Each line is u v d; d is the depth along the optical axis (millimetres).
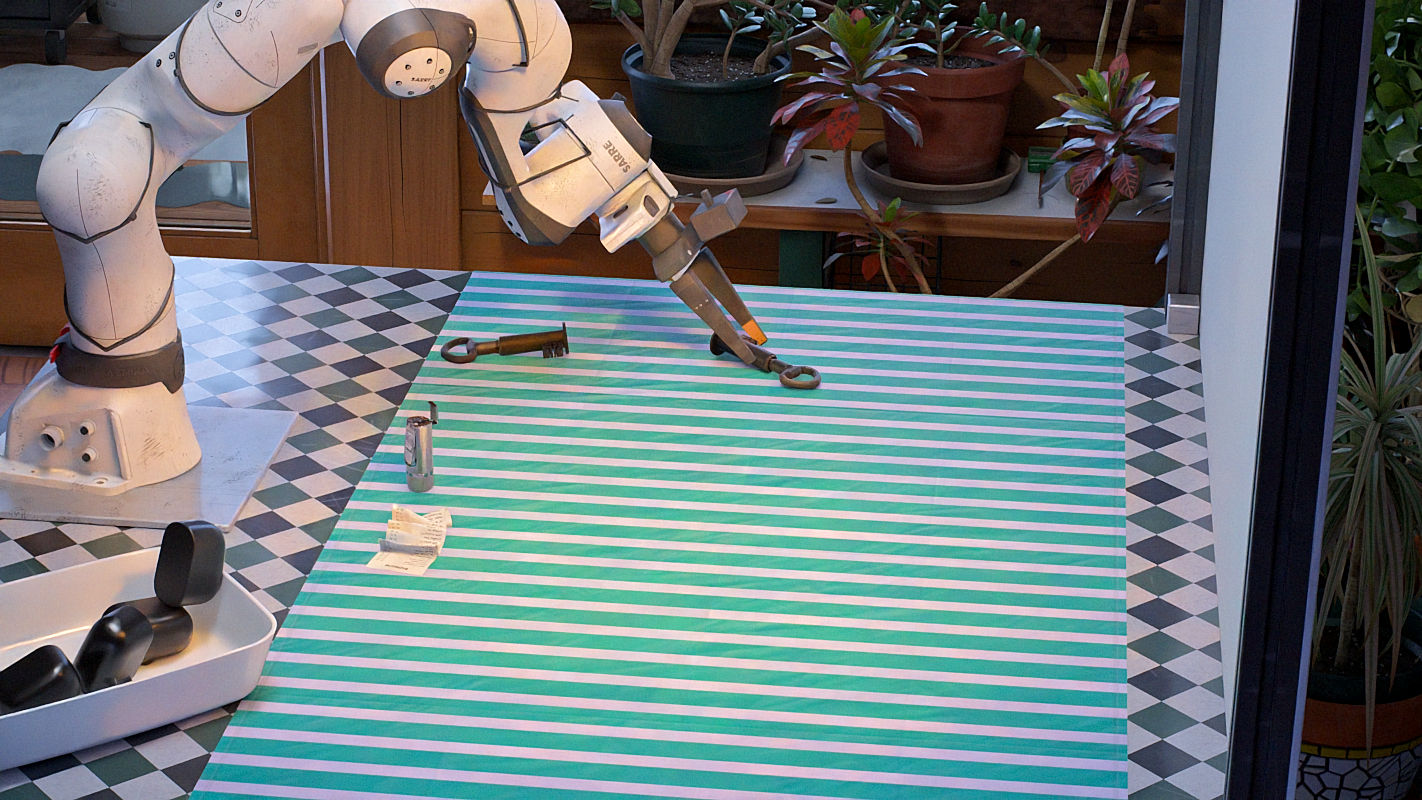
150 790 2552
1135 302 5502
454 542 2993
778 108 5190
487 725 2658
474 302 3585
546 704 2694
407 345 3462
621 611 2860
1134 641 2814
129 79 2998
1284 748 2016
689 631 2824
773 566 2950
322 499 3083
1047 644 2806
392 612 2854
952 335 3502
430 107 5424
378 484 3115
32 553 2963
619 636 2814
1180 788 2569
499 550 2977
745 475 3143
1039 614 2861
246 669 2663
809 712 2685
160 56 2936
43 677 2604
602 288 3630
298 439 3219
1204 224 3497
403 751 2615
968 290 5522
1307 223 1874
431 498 3086
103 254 2972
